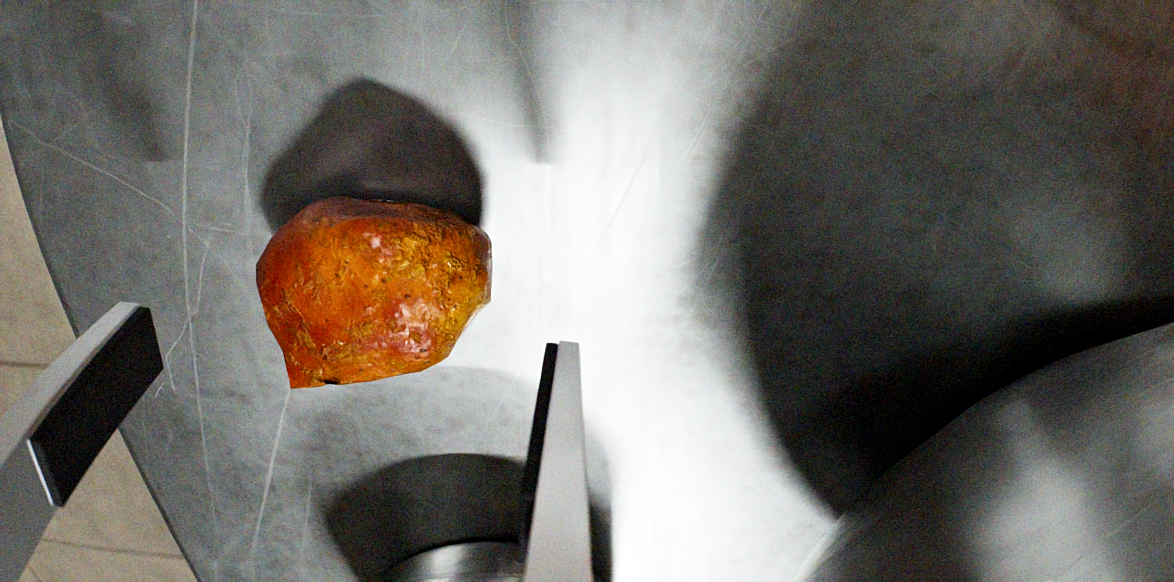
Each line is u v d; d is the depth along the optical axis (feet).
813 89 0.419
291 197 0.452
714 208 0.465
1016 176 0.457
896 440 0.606
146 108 0.413
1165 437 0.316
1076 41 0.403
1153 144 0.443
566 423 0.332
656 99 0.420
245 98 0.412
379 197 0.454
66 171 0.434
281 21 0.387
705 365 0.549
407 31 0.393
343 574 0.701
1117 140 0.442
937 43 0.405
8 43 0.378
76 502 5.313
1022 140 0.442
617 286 0.501
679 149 0.439
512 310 0.511
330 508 0.639
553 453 0.314
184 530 0.656
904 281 0.505
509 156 0.439
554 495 0.294
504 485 0.628
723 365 0.549
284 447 0.590
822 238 0.482
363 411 0.568
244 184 0.445
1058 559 0.311
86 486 5.190
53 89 0.400
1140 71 0.413
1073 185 0.462
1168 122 0.433
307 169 0.441
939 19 0.396
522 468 0.615
